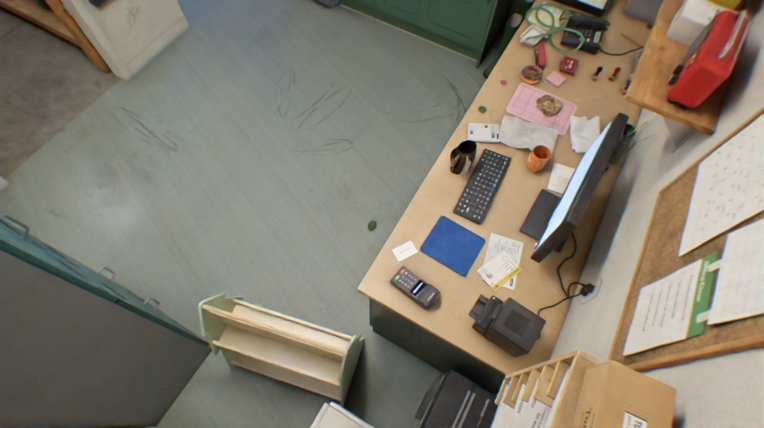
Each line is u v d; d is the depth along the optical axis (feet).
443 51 10.481
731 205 2.775
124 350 4.916
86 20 8.294
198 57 10.181
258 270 7.778
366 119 9.444
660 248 3.504
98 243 7.937
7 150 8.833
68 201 8.323
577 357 2.587
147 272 7.705
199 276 7.696
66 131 9.092
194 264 7.798
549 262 5.393
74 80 9.756
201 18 10.808
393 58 10.326
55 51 10.162
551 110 6.417
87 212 8.225
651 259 3.563
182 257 7.854
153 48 9.973
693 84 3.512
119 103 9.478
